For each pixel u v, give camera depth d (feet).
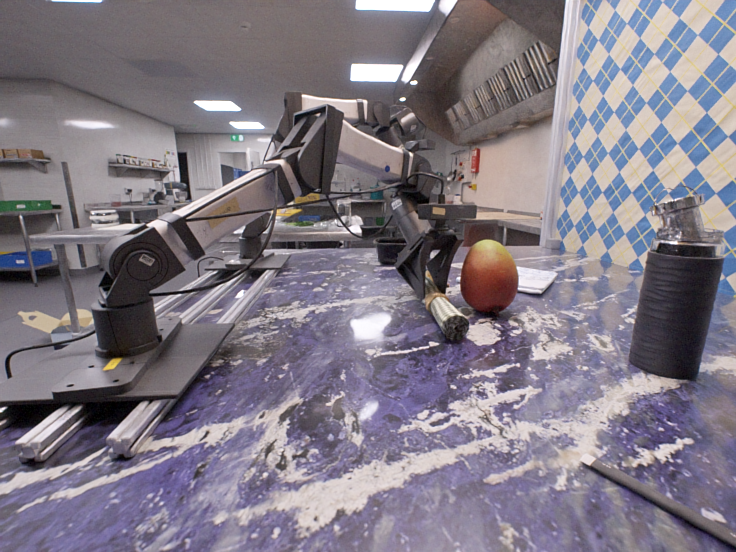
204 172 28.736
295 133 1.843
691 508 0.841
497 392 1.324
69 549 0.750
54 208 15.350
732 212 2.500
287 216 10.657
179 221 1.376
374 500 0.865
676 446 1.044
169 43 10.933
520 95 10.368
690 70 2.783
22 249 15.744
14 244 15.674
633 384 1.375
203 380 1.414
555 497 0.872
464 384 1.379
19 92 14.356
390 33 10.285
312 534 0.781
